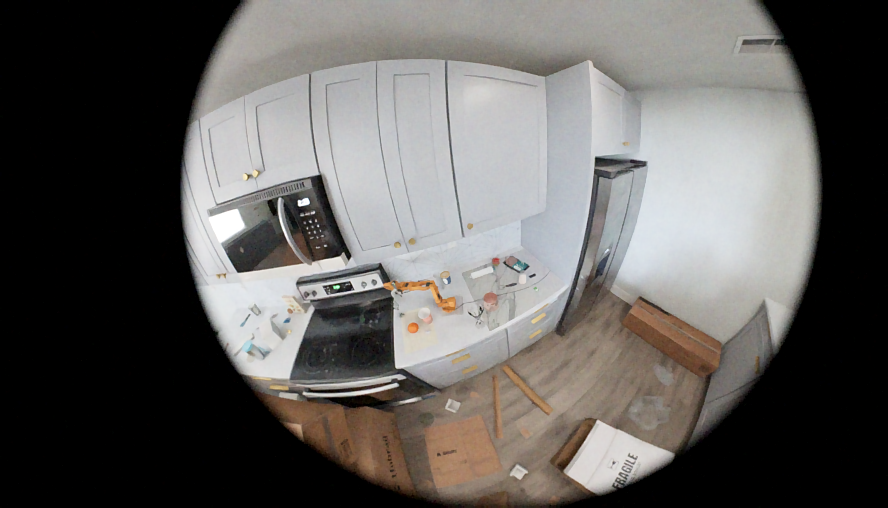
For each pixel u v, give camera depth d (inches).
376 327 24.83
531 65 34.60
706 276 25.88
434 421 18.14
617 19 13.56
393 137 21.75
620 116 34.14
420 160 25.12
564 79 28.62
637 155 48.51
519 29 20.04
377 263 34.39
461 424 18.50
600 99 27.87
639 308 43.05
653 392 16.05
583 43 22.32
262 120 8.42
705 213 28.18
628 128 38.34
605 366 31.88
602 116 29.34
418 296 36.52
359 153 19.64
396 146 22.35
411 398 20.77
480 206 33.09
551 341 46.92
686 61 16.03
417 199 26.34
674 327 28.98
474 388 30.77
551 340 47.34
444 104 24.43
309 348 12.43
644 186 44.25
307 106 12.88
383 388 13.77
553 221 41.44
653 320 35.76
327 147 16.38
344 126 17.33
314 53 11.39
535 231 49.78
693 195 31.74
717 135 21.97
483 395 28.52
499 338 31.13
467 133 28.05
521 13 15.98
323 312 22.88
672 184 38.15
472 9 14.71
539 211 42.03
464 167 29.14
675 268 37.09
